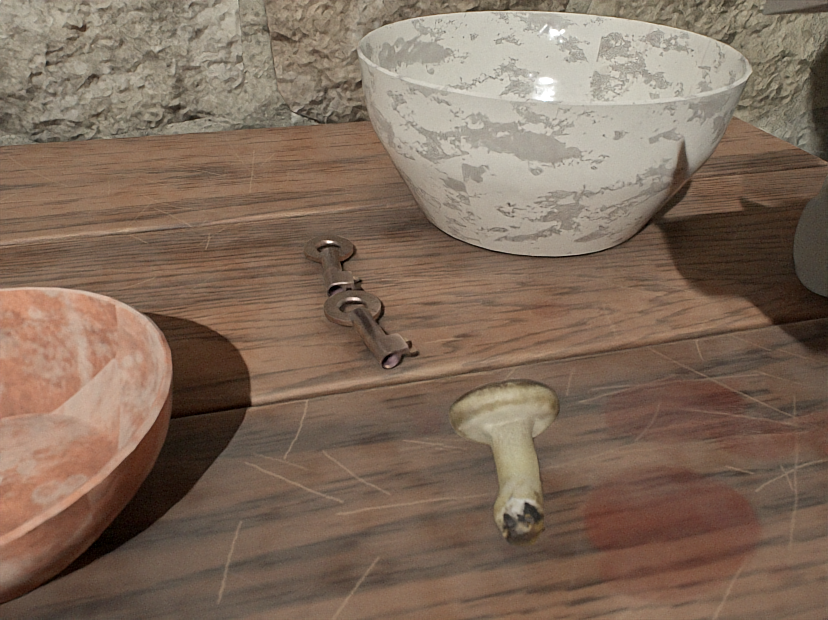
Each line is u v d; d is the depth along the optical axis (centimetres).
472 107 30.0
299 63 53.0
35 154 48.8
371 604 19.8
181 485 23.4
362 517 22.4
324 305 31.5
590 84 46.5
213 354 29.6
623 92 45.3
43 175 45.6
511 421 23.1
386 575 20.6
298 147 50.8
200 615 19.4
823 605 20.0
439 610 19.7
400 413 26.6
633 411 26.9
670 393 27.9
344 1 51.5
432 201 36.7
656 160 31.3
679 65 41.9
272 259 36.7
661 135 30.4
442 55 45.5
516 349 30.2
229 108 54.1
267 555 21.1
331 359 29.4
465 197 34.1
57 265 35.8
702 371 29.1
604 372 29.0
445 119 31.1
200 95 52.9
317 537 21.7
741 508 23.0
